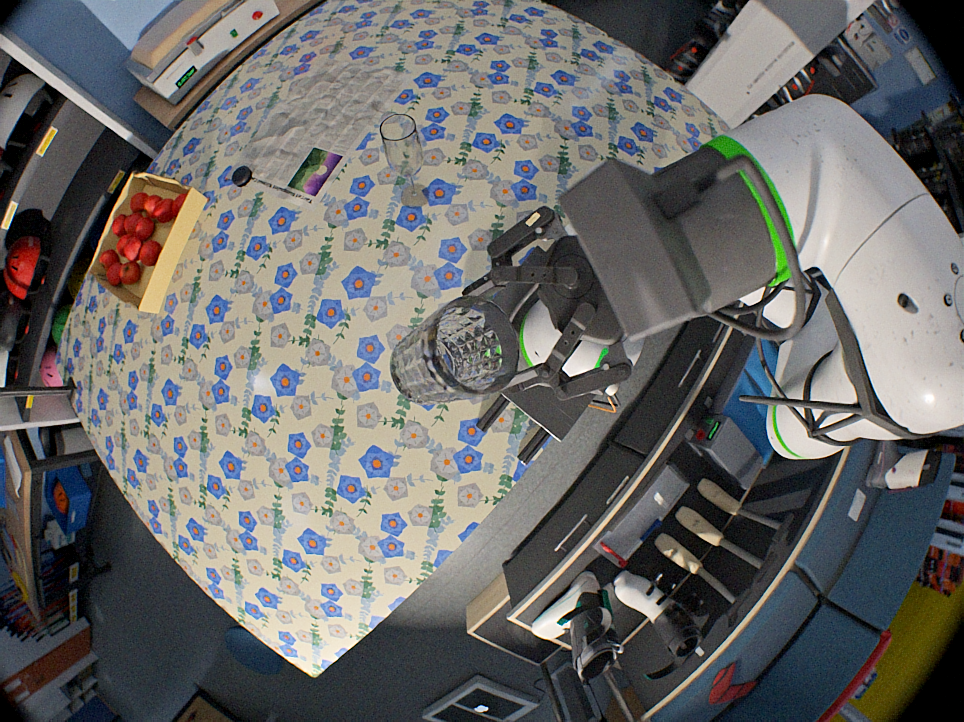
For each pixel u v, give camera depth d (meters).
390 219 0.621
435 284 0.616
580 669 0.642
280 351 0.611
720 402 0.982
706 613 0.797
